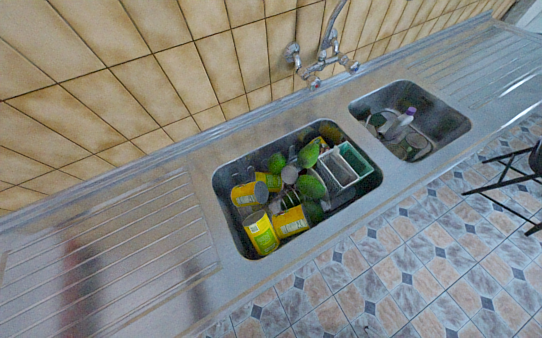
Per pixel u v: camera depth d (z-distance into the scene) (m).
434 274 1.097
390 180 0.562
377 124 0.844
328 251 1.188
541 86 0.730
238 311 1.056
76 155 0.506
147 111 0.511
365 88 0.777
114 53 0.384
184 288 0.451
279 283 1.114
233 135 0.684
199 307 0.427
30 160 0.459
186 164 0.630
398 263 1.134
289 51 0.566
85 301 0.450
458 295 1.041
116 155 0.565
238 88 0.597
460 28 0.954
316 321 1.016
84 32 0.341
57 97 0.393
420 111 0.808
